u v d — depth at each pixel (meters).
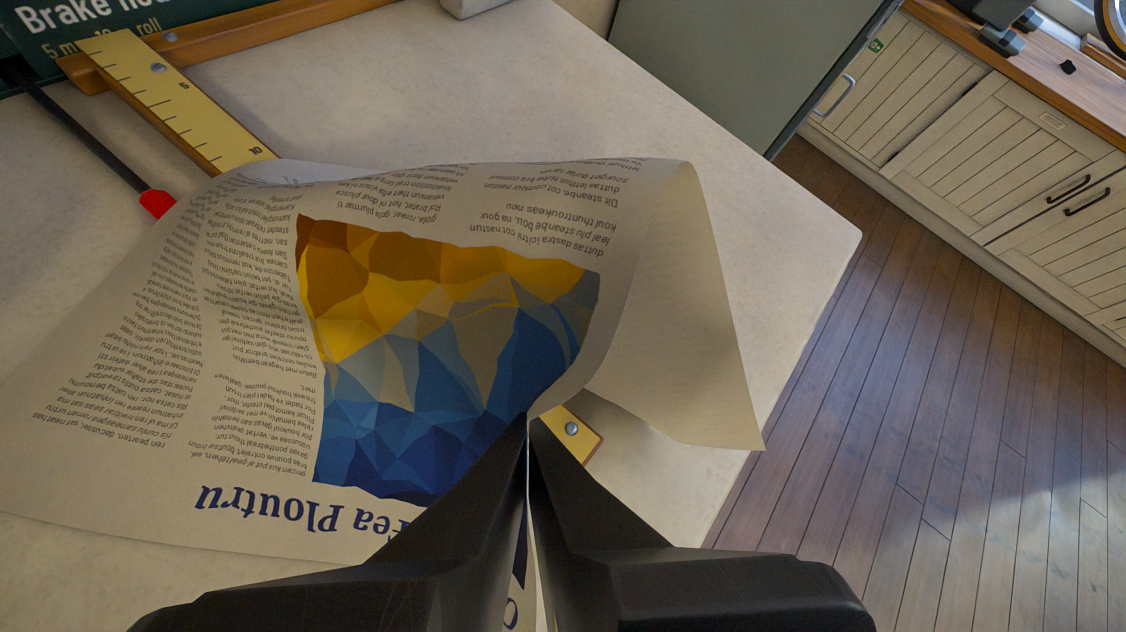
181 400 0.161
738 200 0.301
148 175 0.202
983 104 1.409
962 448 1.307
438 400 0.146
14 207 0.181
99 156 0.195
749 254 0.280
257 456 0.157
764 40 0.869
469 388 0.142
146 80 0.206
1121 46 1.487
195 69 0.234
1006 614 1.102
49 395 0.155
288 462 0.157
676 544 0.188
